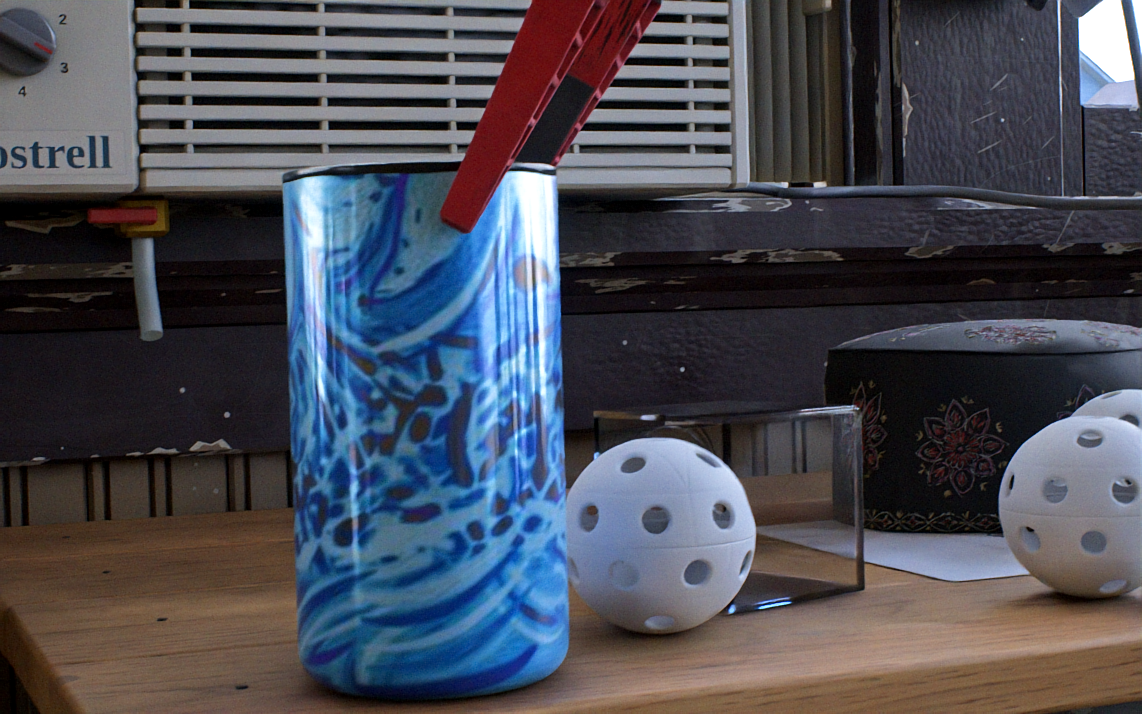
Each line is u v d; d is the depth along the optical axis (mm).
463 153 1049
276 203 1144
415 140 1028
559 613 608
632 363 1207
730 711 603
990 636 669
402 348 576
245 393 1113
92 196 1008
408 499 578
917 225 1236
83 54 961
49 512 1091
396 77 1037
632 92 1076
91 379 1080
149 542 991
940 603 740
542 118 657
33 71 944
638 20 656
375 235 576
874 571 827
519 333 589
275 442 1121
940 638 668
